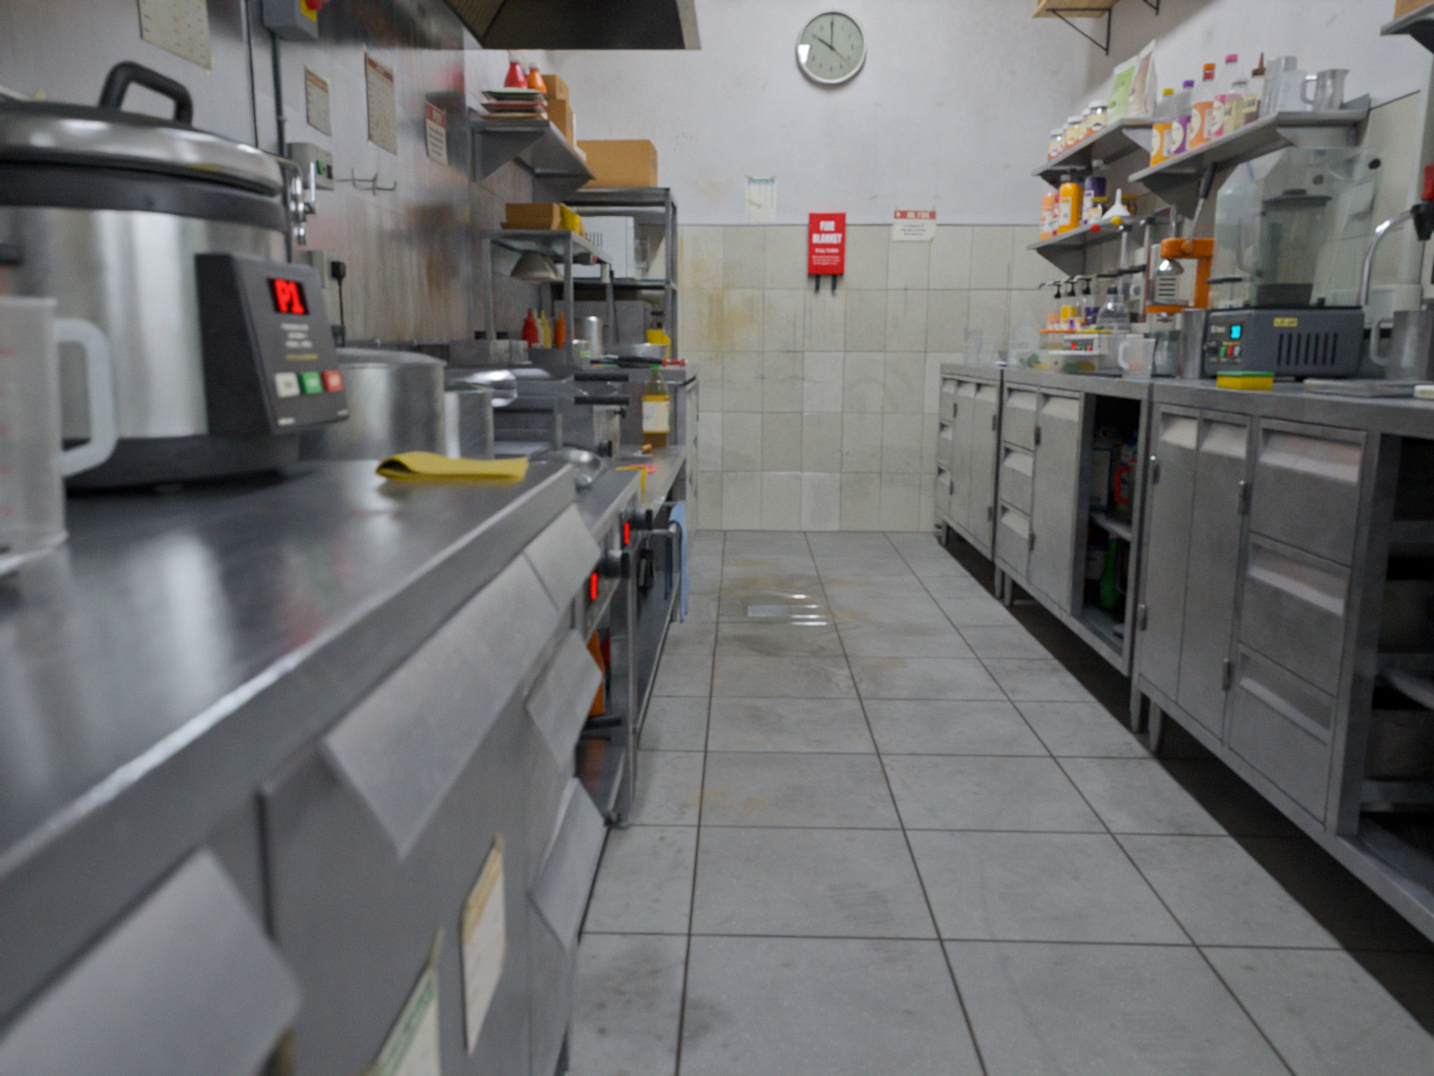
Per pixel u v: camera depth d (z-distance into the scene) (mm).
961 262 5298
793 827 2143
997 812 2215
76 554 680
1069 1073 1426
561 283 4798
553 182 4626
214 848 403
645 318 4850
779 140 5221
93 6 1490
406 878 629
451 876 727
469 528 782
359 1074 555
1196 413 2227
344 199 2435
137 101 1596
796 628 3643
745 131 5218
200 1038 342
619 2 3417
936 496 5158
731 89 5186
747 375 5420
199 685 422
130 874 337
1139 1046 1482
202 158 926
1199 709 2200
